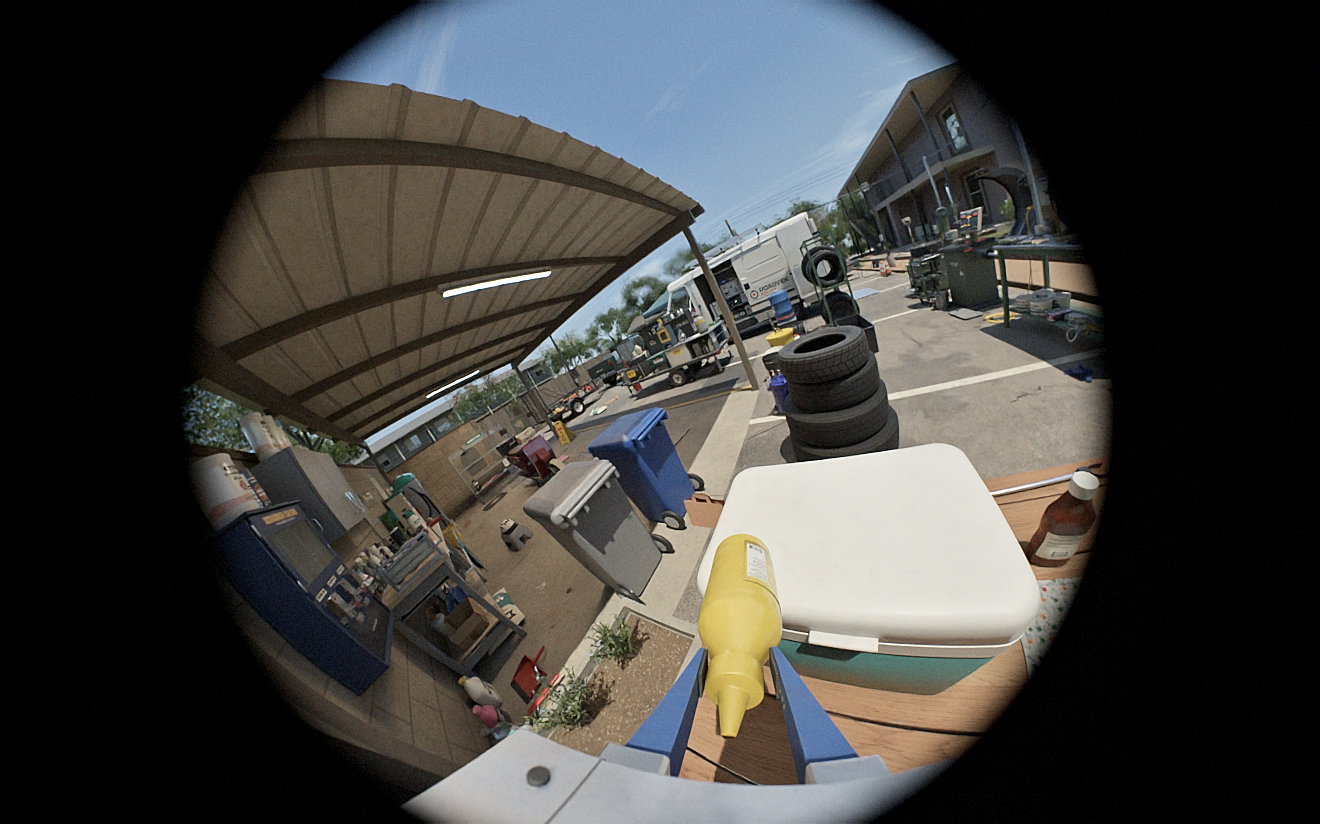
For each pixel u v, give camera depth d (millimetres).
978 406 1063
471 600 1413
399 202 798
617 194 1735
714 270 7668
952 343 1719
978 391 1139
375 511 2106
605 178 1601
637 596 1276
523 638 1359
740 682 89
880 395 1188
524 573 2079
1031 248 742
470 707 817
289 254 533
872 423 1189
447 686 840
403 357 2328
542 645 1265
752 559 185
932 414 1304
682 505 1894
